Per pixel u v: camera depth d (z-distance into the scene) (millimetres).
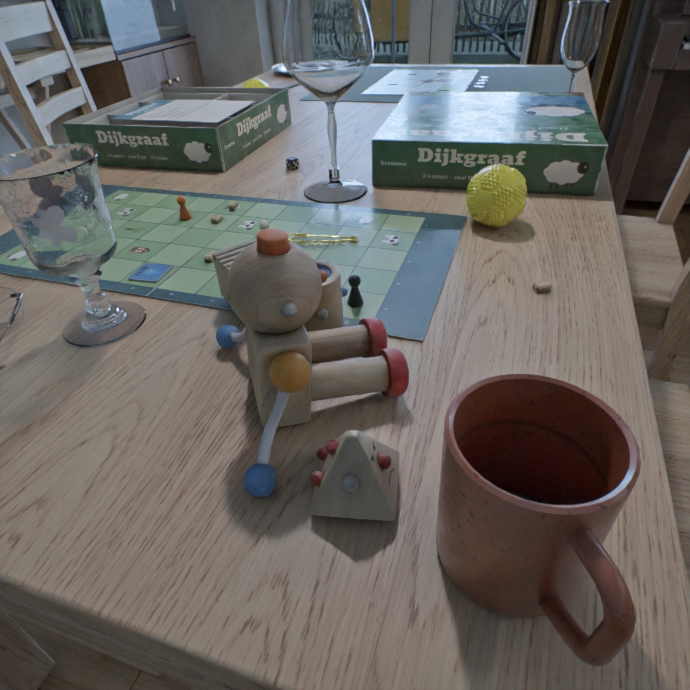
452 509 227
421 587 258
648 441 327
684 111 2055
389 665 231
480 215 567
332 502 284
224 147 780
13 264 569
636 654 229
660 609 244
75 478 325
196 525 294
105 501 310
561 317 440
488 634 239
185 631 247
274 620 249
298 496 306
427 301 466
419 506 296
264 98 987
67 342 447
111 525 296
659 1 1882
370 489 279
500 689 221
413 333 428
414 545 277
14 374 414
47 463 337
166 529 293
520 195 548
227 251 453
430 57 2715
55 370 416
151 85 2429
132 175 804
